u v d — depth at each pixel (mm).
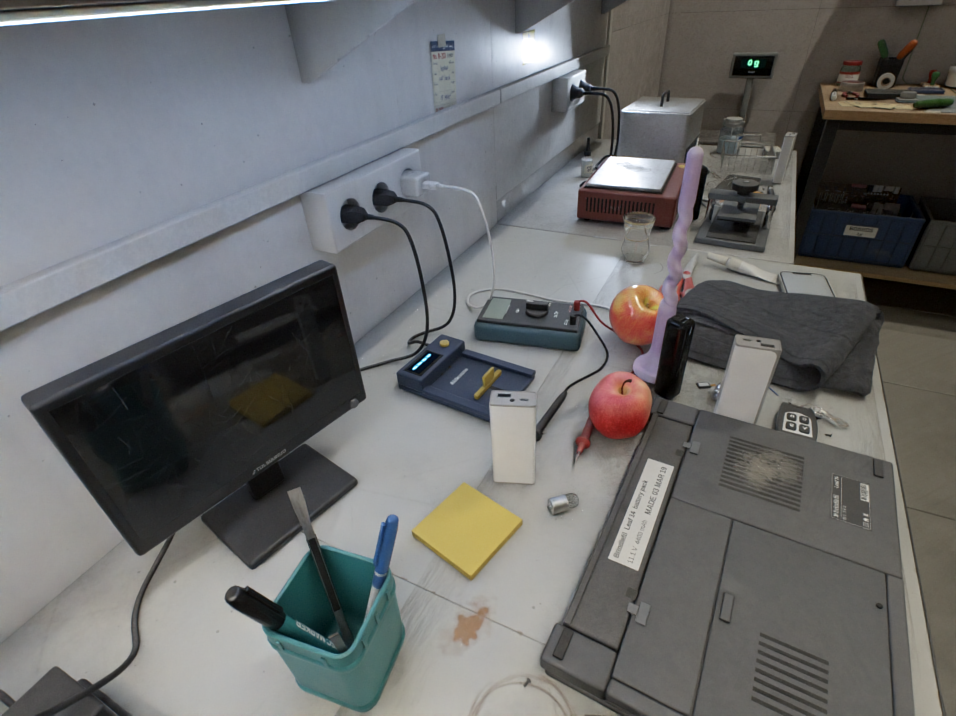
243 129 529
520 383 666
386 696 386
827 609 398
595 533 491
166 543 482
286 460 576
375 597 371
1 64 351
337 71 625
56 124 387
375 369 724
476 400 643
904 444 1585
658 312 630
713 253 915
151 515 418
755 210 1009
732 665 370
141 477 401
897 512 492
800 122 2346
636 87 2101
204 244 519
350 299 745
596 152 1572
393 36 700
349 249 718
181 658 416
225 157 518
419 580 461
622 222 1090
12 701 361
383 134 715
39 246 395
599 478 545
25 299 381
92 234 426
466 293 890
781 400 628
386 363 729
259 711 382
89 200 418
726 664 370
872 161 2305
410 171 736
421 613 437
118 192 436
